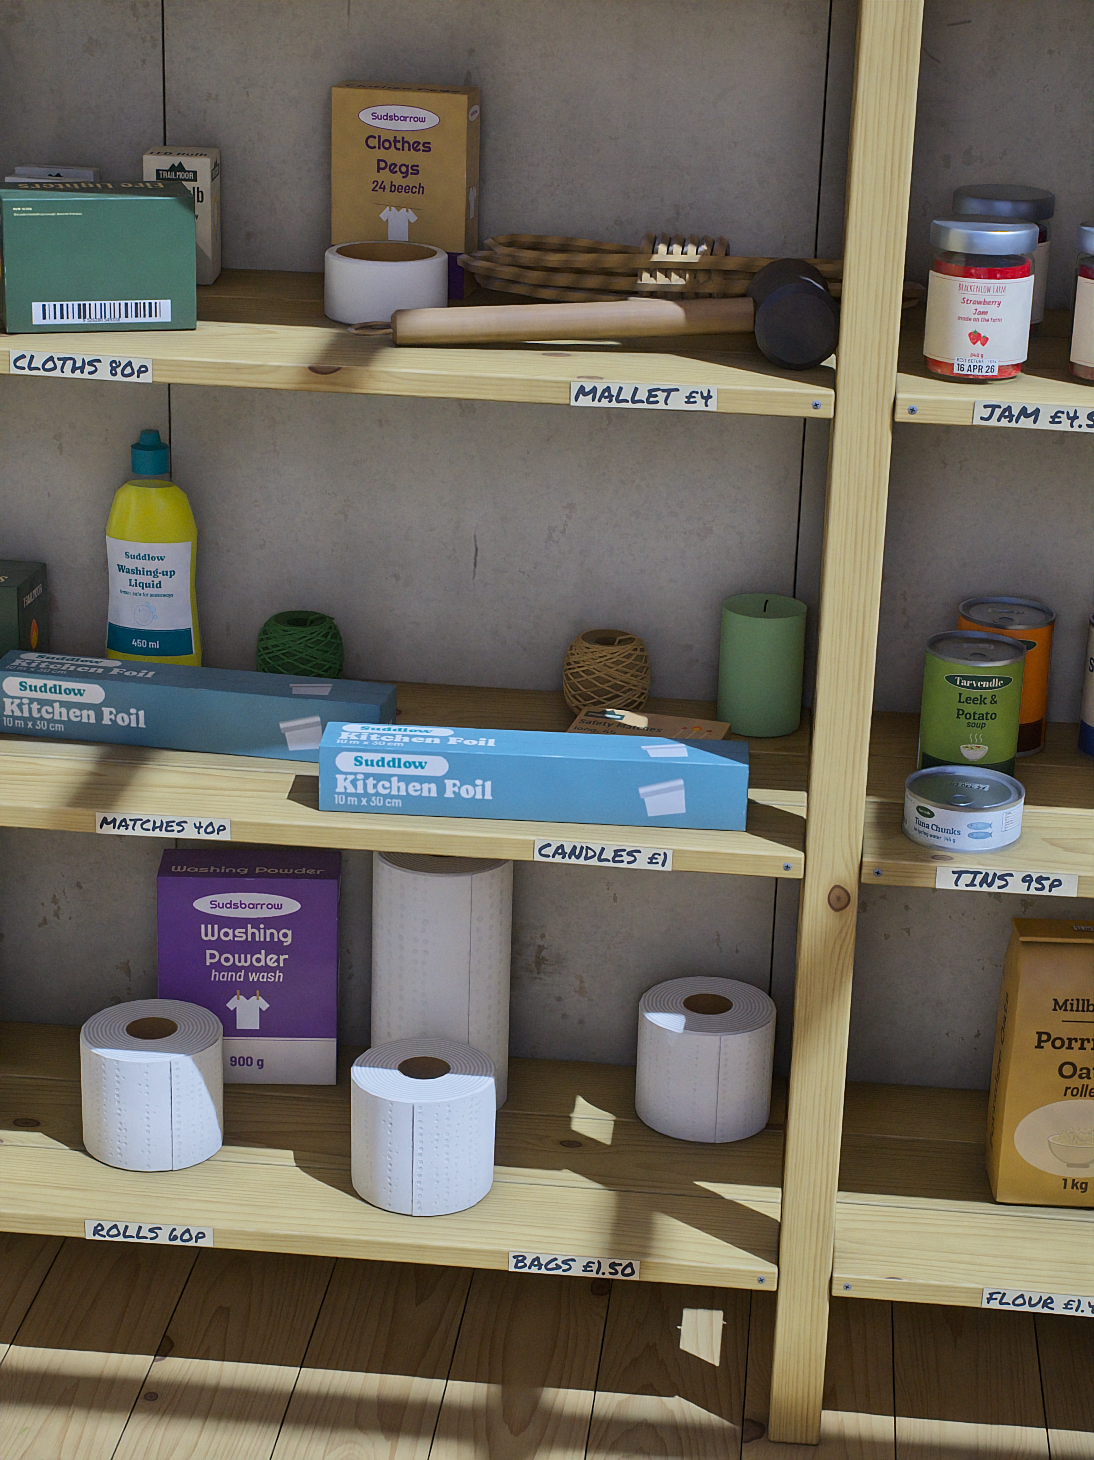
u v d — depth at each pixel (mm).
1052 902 2401
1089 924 2245
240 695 2191
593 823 2096
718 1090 2337
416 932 2315
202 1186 2262
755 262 2104
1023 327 1967
